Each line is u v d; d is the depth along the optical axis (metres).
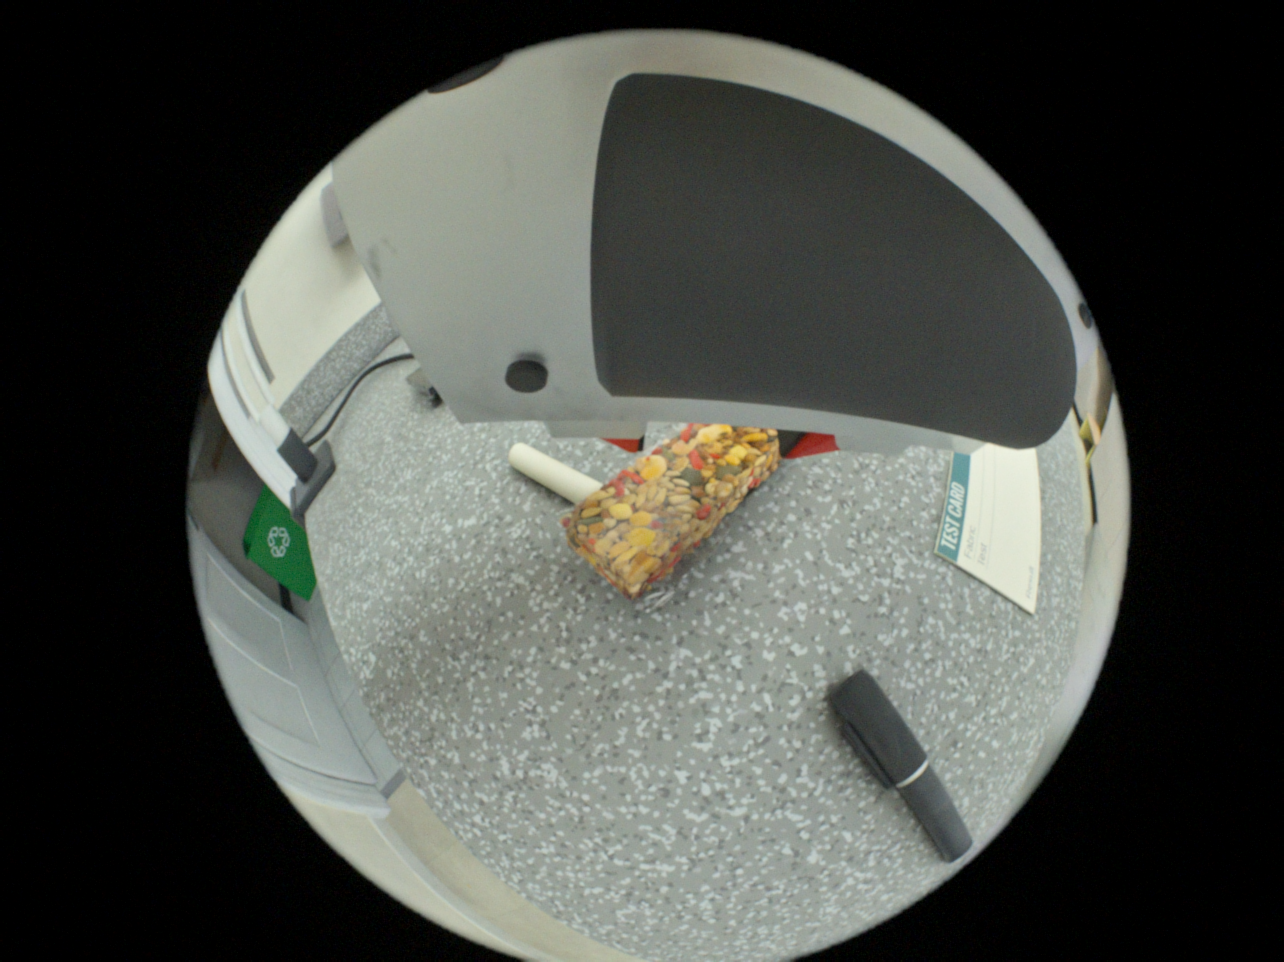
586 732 0.123
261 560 0.856
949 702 0.101
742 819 0.096
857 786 0.094
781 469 0.173
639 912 0.072
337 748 0.670
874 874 0.062
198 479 0.419
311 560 1.200
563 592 0.155
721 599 0.145
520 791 0.109
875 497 0.158
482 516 0.183
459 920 0.283
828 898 0.061
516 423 0.217
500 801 0.106
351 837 0.338
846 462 0.170
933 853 0.055
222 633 0.324
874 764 0.090
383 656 0.145
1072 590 0.097
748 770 0.107
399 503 0.199
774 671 0.126
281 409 0.250
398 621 0.156
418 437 0.230
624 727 0.122
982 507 0.141
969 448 0.067
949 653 0.112
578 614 0.149
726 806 0.100
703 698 0.125
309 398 0.286
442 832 0.653
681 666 0.133
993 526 0.134
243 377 0.172
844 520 0.154
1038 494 0.134
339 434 0.268
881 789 0.090
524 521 0.177
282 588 1.171
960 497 0.146
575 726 0.124
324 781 0.454
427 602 0.160
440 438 0.224
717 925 0.063
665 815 0.101
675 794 0.106
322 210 0.135
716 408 0.060
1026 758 0.059
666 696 0.127
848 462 0.170
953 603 0.123
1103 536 0.566
